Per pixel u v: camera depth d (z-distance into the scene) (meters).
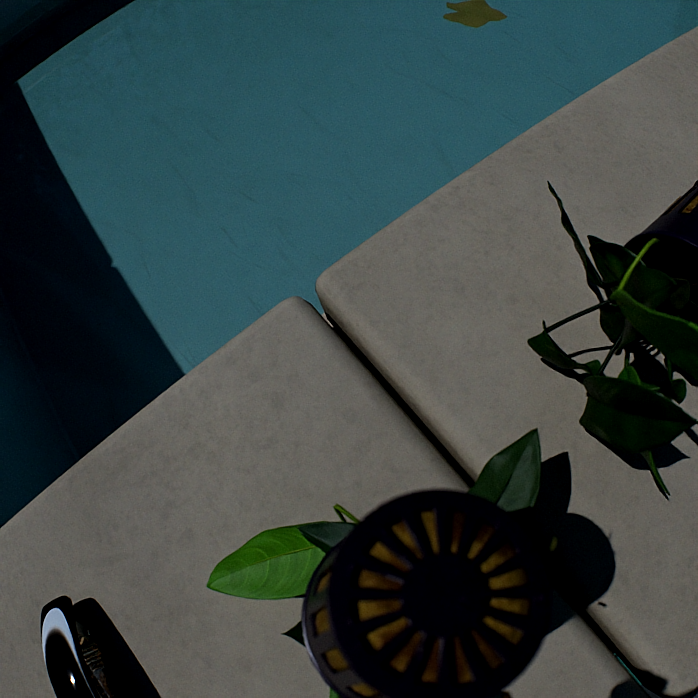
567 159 0.204
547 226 0.192
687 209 0.130
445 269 0.191
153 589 0.157
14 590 0.162
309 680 0.139
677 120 0.207
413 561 0.067
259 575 0.146
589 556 0.141
